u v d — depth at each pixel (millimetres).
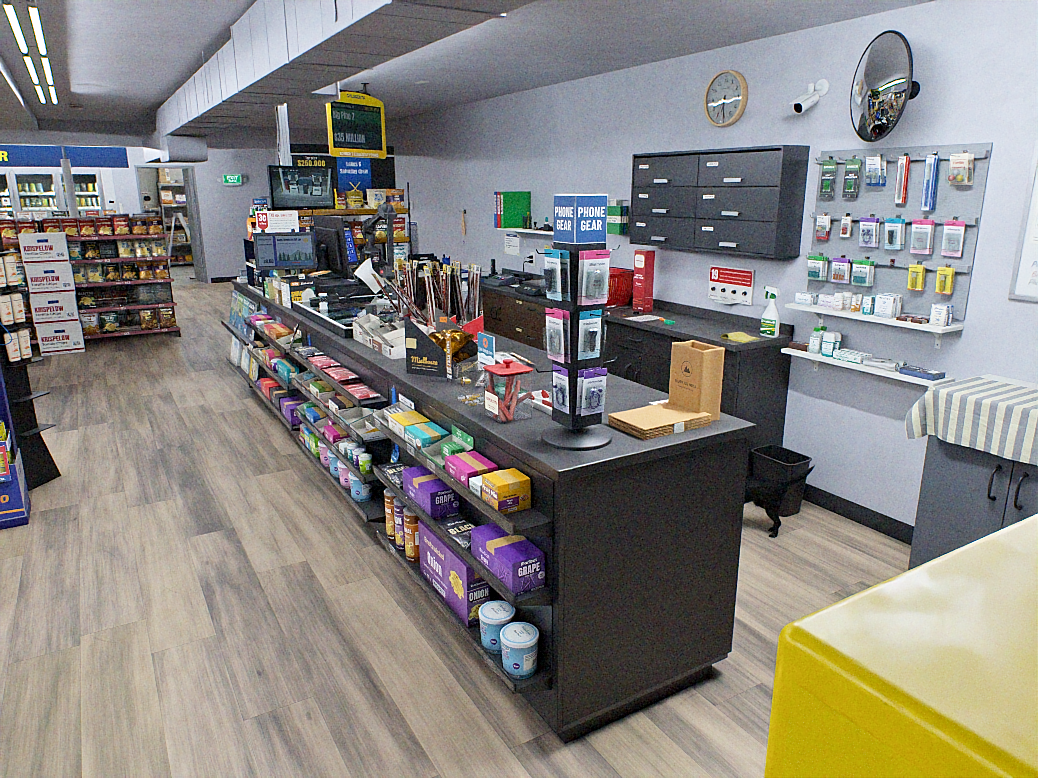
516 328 5660
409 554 2836
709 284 4421
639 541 2202
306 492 4169
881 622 226
